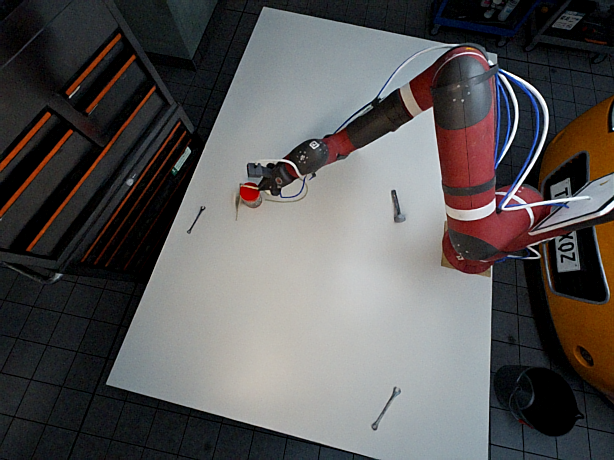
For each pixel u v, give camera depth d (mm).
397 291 971
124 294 1672
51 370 1534
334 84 1254
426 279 987
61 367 1540
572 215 540
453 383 885
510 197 627
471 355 913
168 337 902
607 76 2349
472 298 971
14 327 1596
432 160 1143
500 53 2394
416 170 1126
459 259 985
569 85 2305
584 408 1555
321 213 1054
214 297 946
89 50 619
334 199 1074
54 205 693
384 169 1123
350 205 1069
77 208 769
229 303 941
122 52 722
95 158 738
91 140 720
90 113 697
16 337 1580
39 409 1474
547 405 1479
